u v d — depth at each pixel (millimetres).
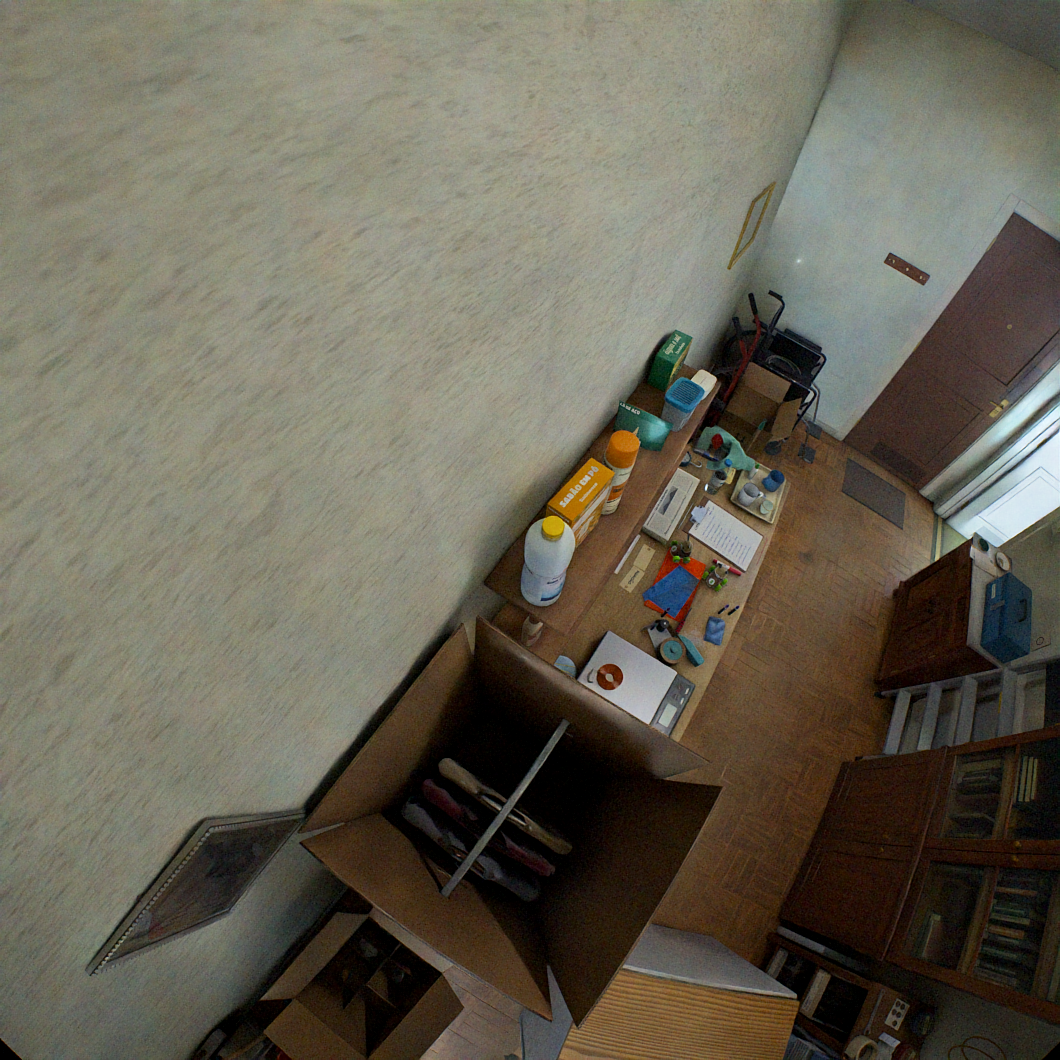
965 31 1118
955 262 1931
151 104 127
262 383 281
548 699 1089
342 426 380
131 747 303
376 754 874
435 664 908
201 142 157
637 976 1062
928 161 1662
